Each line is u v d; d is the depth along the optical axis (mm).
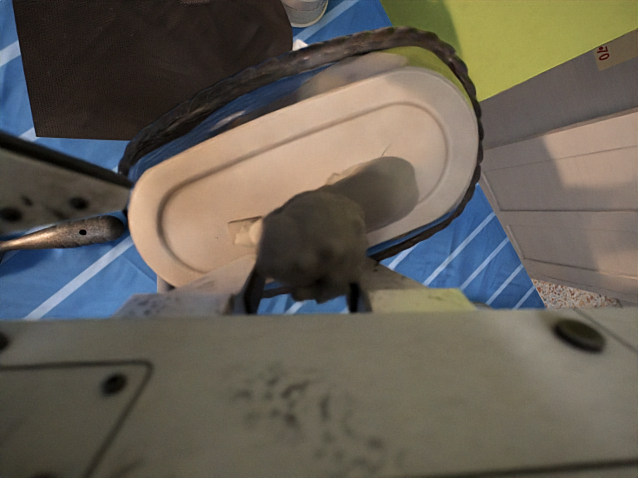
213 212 108
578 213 1017
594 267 1132
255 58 337
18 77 271
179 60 312
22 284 293
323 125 99
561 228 1132
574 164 926
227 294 63
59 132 286
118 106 299
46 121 282
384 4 579
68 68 282
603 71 785
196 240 112
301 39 353
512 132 1124
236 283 74
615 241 991
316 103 96
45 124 282
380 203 81
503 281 531
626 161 807
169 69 310
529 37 428
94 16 283
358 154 104
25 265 292
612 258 1043
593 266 1132
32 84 274
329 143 102
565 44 401
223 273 80
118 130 302
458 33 505
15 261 289
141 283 330
